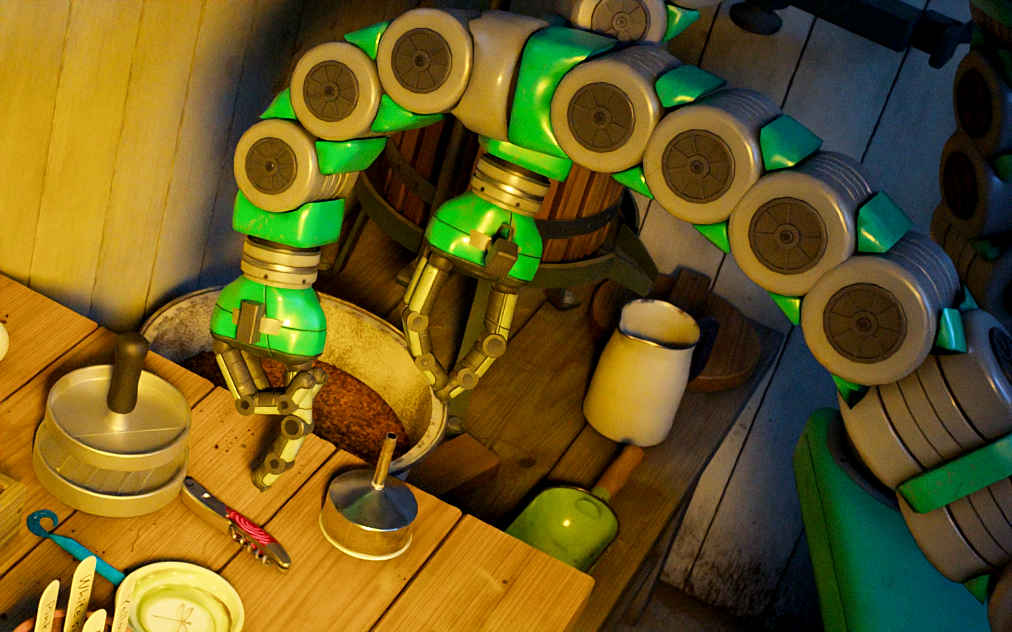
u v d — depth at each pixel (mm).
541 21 1381
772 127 1298
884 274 1252
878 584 1637
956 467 1266
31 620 1282
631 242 2326
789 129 1315
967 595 1650
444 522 1603
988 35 1586
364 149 1444
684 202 1307
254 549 1525
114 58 1837
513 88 1357
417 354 1515
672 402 2322
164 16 1896
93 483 1541
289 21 2191
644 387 2299
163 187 2072
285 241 1452
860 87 2474
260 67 2172
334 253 2566
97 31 1782
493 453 2227
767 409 2728
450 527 1603
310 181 1430
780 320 2662
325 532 1557
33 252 1860
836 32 2460
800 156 1284
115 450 1514
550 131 1350
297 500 1586
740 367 2504
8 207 1773
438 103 1377
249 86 2167
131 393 1518
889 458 1285
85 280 1993
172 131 2031
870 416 1286
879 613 1605
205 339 2108
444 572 1551
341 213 1490
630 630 2824
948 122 2439
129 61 1868
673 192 1306
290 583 1501
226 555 1513
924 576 1659
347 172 1467
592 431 2357
